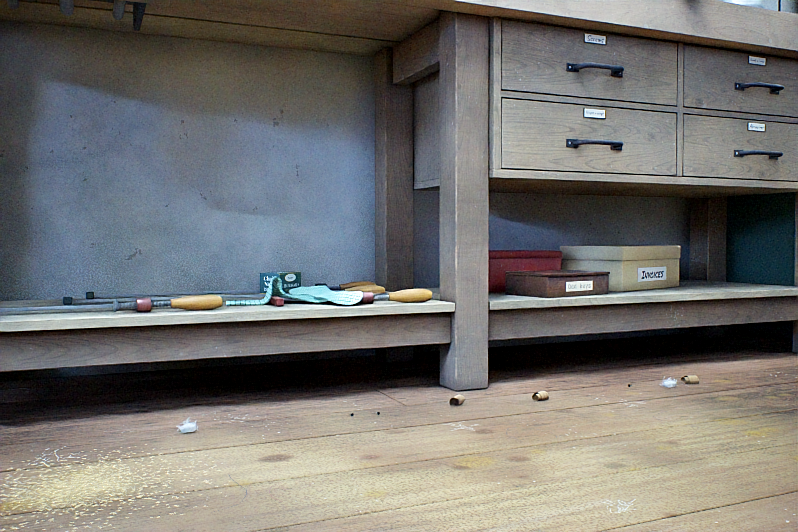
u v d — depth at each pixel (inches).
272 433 47.95
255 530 32.03
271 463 41.56
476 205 60.98
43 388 62.49
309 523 32.75
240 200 73.58
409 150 75.11
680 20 65.41
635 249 73.92
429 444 45.36
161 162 70.46
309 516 33.59
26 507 34.63
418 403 56.73
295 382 65.08
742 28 68.41
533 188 74.32
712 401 57.04
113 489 37.19
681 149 68.76
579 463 41.45
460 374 60.95
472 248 60.97
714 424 49.98
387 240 74.51
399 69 72.42
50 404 56.42
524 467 40.76
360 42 72.28
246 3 60.64
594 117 64.60
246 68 73.34
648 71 66.89
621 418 51.76
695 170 69.54
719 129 70.57
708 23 66.73
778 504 34.77
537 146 62.44
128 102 69.08
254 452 43.74
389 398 58.47
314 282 76.93
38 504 35.03
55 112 66.64
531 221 87.26
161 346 52.27
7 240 65.48
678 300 70.04
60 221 67.14
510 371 70.23
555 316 65.54
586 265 75.53
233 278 73.58
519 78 61.50
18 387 62.84
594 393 60.08
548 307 65.21
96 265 68.49
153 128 70.06
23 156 65.74
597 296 66.97
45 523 32.72
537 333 64.85
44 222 66.62
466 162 60.47
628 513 33.79
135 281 69.91
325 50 75.31
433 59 65.36
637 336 94.24
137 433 47.95
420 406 55.62
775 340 90.85
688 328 97.63
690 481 38.22
